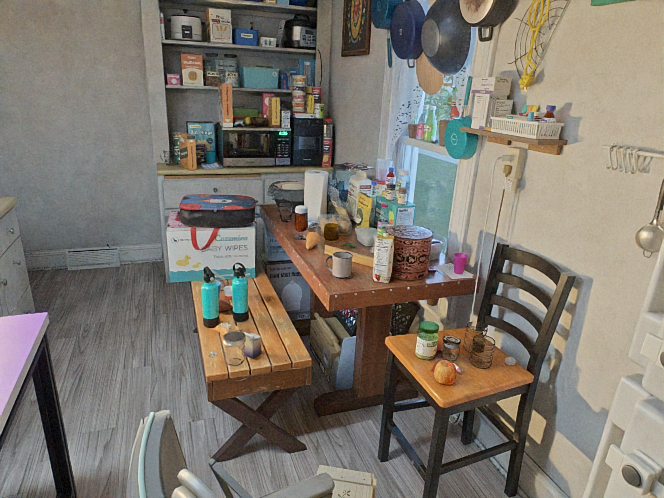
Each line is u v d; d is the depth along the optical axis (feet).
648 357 1.708
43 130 11.505
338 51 11.582
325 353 8.441
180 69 12.036
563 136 5.267
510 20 5.918
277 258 9.787
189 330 9.907
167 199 11.107
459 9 6.376
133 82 11.788
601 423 5.067
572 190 5.205
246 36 11.395
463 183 7.024
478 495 6.206
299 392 8.095
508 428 6.105
